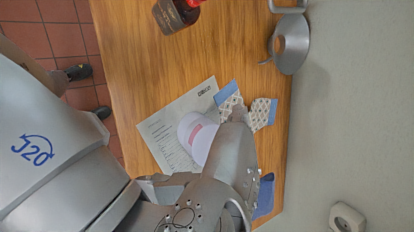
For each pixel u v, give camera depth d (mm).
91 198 96
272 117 557
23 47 895
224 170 145
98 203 98
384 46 365
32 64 124
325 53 465
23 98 89
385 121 383
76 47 985
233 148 156
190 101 418
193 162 459
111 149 1186
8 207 82
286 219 704
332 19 437
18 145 84
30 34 896
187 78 403
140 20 334
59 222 88
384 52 366
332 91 466
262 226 860
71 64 991
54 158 89
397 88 359
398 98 360
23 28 881
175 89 396
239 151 156
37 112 90
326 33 454
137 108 367
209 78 428
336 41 437
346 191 479
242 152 158
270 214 673
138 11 330
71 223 90
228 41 430
